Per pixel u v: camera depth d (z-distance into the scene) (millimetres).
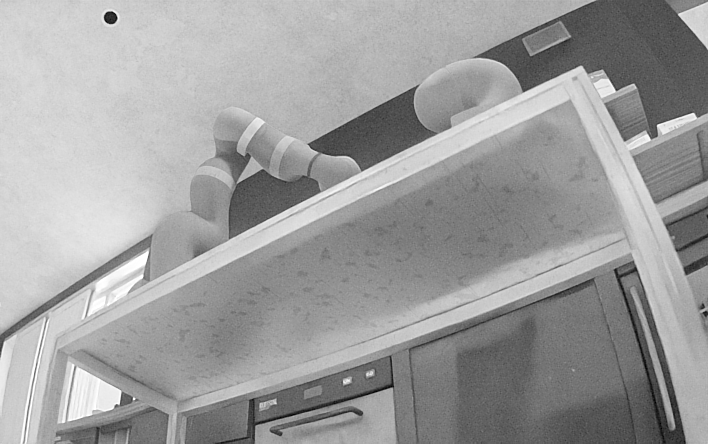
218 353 1341
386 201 911
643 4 2404
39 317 4444
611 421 1005
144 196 3576
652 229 583
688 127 1595
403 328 1271
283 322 1240
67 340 1246
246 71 2920
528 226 1032
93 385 3567
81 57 2726
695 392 454
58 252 3971
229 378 1446
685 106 1974
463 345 1313
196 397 1531
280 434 1456
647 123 1931
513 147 885
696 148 1650
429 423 1244
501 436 1128
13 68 2687
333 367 1329
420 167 862
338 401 1429
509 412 1150
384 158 2848
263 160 1740
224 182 1676
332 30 2765
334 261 1083
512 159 904
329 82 3009
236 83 2973
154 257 1477
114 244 3928
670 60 2131
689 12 2621
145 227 3805
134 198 3584
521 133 814
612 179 650
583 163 915
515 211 999
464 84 1184
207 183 1650
